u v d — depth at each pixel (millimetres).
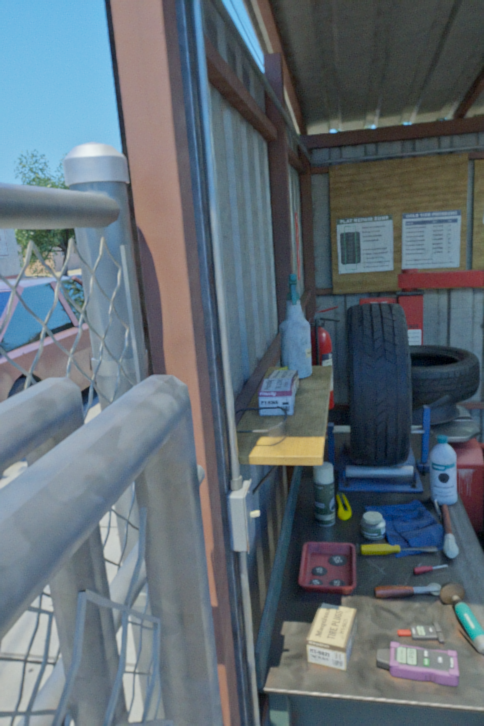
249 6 2008
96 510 200
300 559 1620
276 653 1268
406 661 1178
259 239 1891
